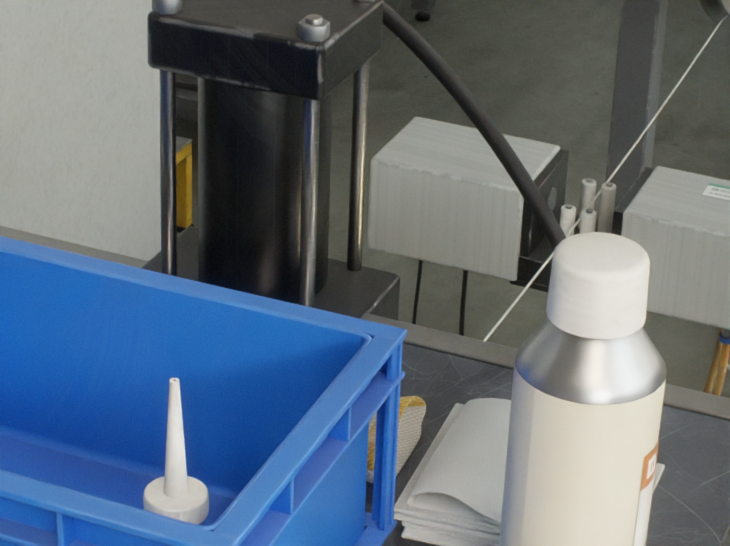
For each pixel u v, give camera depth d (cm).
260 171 118.3
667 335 384.1
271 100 116.3
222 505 102.2
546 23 528.9
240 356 99.3
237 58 114.7
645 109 258.2
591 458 86.7
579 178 444.9
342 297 123.9
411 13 531.5
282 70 113.9
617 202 265.3
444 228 201.0
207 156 119.7
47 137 182.9
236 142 117.7
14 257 102.2
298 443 87.4
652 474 89.4
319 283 124.1
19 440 106.7
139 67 197.0
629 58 256.2
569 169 448.9
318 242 122.6
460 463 103.3
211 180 120.0
